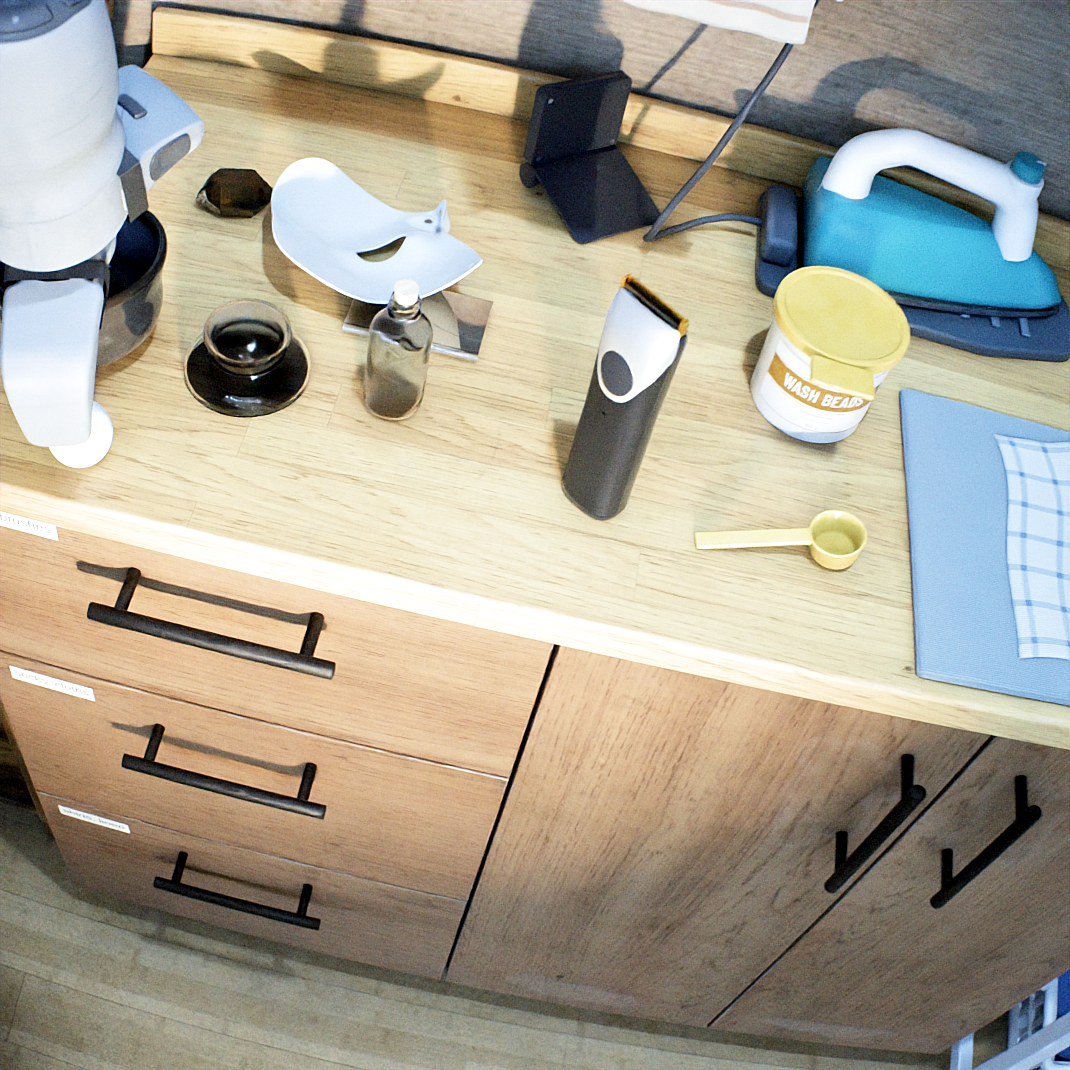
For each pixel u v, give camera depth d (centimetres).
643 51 101.6
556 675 84.8
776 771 90.6
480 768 96.5
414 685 88.6
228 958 142.1
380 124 102.6
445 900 118.3
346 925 128.4
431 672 86.9
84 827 120.9
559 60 103.5
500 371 87.5
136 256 83.2
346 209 94.3
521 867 109.6
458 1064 139.3
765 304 96.7
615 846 103.7
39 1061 128.8
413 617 82.1
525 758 94.2
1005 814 91.5
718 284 97.1
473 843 107.2
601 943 121.3
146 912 143.5
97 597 86.6
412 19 102.1
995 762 85.9
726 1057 144.7
